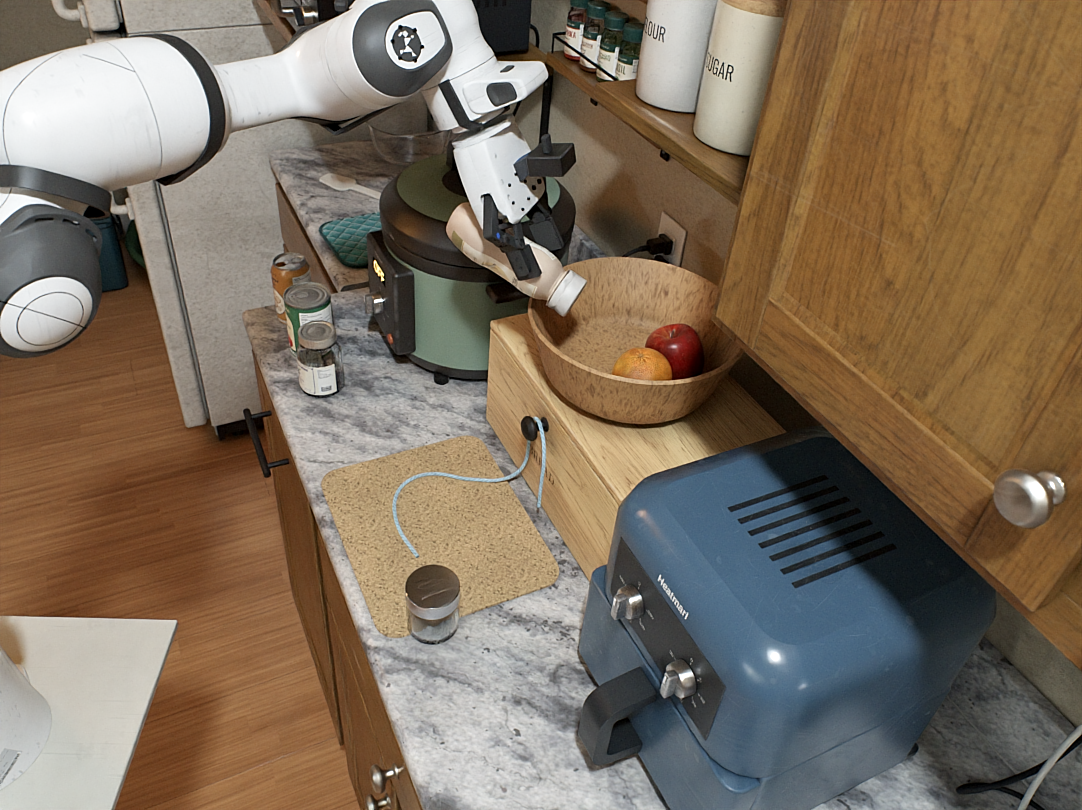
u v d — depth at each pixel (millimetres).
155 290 2195
